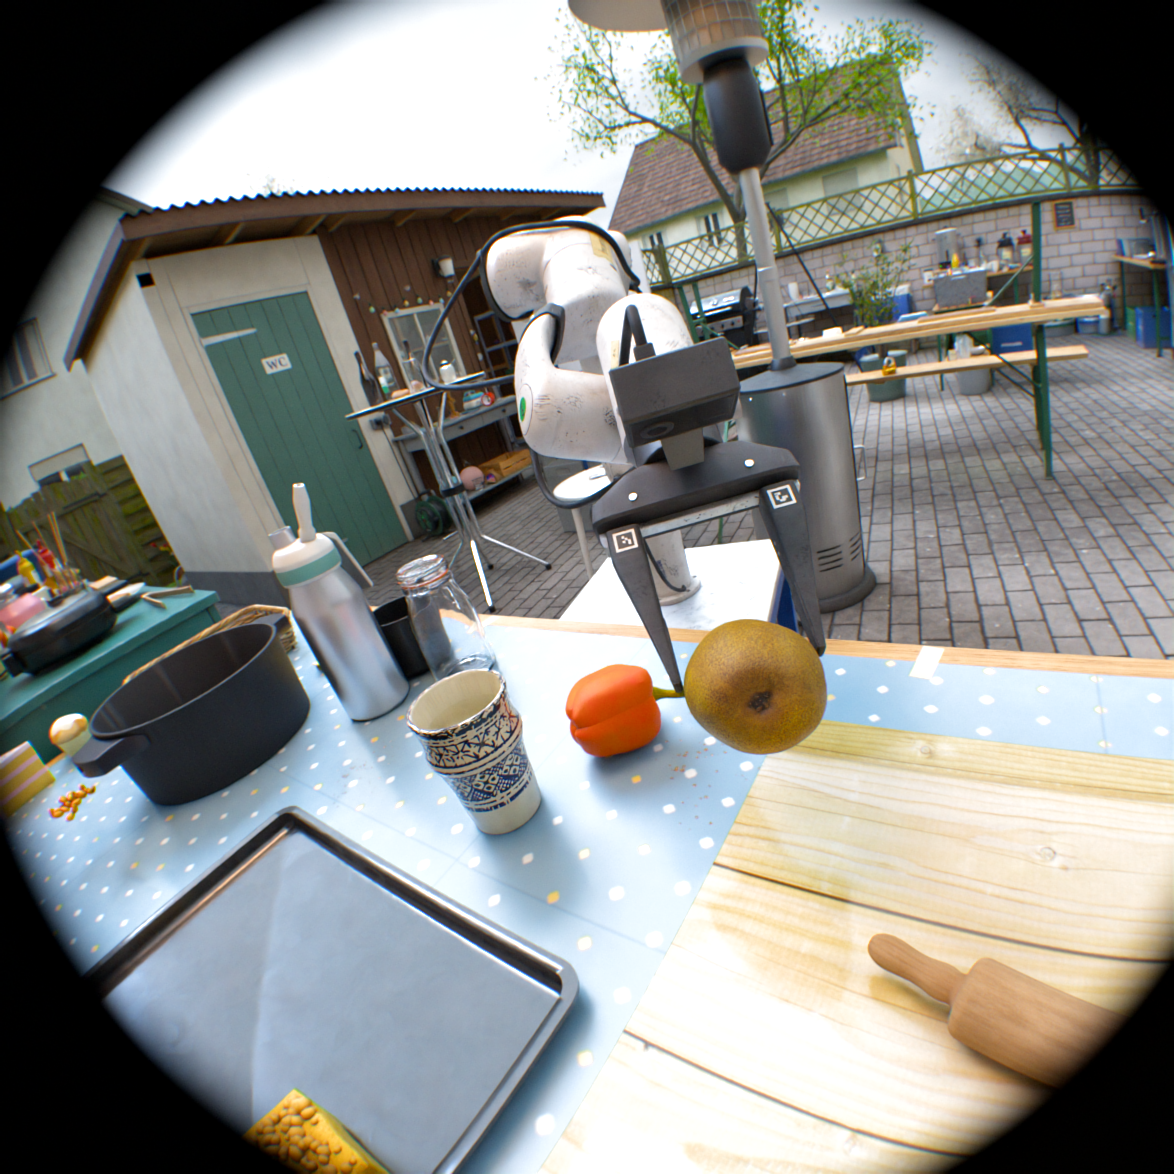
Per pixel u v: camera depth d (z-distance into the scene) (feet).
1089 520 6.931
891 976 0.931
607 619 3.372
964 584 6.460
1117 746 1.203
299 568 1.969
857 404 15.931
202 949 1.353
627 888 1.266
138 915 1.512
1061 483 8.101
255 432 11.775
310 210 11.273
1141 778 1.096
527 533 12.966
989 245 19.093
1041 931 0.908
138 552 18.148
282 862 1.606
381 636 2.233
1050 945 0.880
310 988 1.196
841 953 0.996
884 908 1.048
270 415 12.021
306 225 12.073
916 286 21.093
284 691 2.265
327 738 2.196
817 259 22.450
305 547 1.981
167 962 1.326
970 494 8.607
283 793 1.931
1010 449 9.867
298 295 12.317
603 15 5.245
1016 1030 0.693
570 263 1.850
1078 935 0.875
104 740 1.859
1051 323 18.286
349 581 2.124
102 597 3.410
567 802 1.560
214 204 9.665
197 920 1.454
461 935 1.250
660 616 1.122
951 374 16.593
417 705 1.473
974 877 1.044
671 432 1.109
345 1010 1.131
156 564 18.710
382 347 14.235
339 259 13.070
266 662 2.189
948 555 7.146
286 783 1.983
